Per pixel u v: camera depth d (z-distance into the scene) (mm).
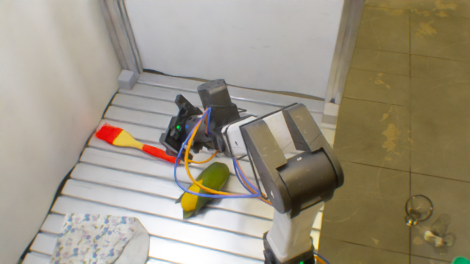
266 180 557
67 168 1027
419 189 1959
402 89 2325
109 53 1112
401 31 2605
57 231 944
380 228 1853
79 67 995
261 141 548
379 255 1781
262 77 1142
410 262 1760
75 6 941
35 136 894
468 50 2490
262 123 560
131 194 993
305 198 542
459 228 1839
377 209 1906
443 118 2197
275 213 666
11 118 813
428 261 1758
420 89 2321
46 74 887
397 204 1918
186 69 1194
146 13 1066
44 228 950
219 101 801
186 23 1063
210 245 913
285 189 527
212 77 1194
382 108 2250
